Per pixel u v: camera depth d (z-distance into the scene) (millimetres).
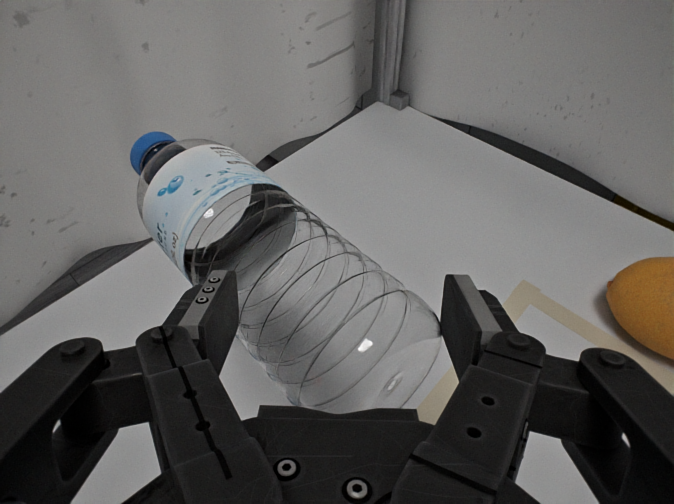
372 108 611
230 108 462
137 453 332
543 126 520
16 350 390
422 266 436
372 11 561
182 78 411
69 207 417
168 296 421
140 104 407
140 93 403
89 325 403
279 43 478
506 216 475
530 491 309
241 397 357
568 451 109
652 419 87
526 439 107
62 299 422
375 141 564
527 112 523
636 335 357
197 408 81
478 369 92
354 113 1159
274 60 487
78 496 315
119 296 423
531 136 538
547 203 486
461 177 516
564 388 103
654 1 381
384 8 530
